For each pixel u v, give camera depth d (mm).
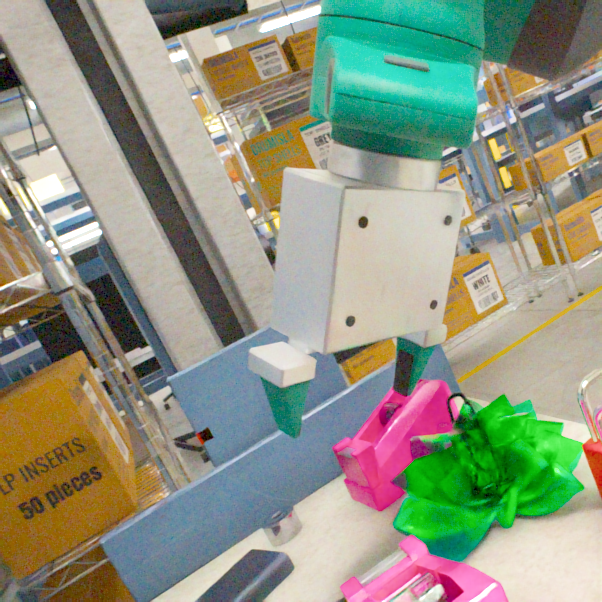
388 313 364
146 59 564
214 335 636
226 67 2336
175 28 763
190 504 574
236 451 602
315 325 332
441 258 388
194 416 583
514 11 371
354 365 2623
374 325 357
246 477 596
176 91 576
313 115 326
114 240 559
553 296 3319
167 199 603
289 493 616
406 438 540
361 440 557
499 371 2641
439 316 408
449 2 297
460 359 3023
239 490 594
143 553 558
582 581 352
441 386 559
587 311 2856
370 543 490
